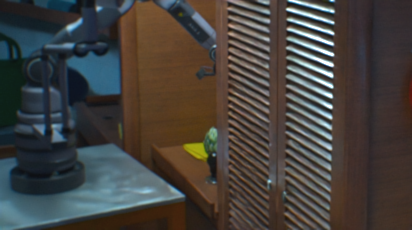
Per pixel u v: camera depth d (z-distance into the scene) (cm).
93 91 455.0
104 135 333.7
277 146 185.4
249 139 202.1
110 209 216.1
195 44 282.9
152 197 225.4
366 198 145.4
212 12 283.4
